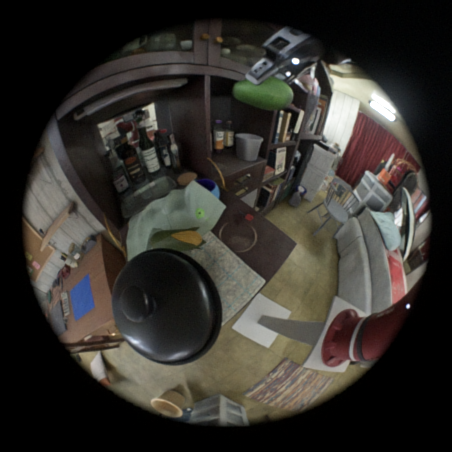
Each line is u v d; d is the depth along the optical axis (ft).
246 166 2.150
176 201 1.372
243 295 0.811
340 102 3.220
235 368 1.800
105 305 0.950
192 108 1.084
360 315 0.518
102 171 1.153
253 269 0.954
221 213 1.266
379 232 2.071
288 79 0.261
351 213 4.383
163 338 0.238
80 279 1.025
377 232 2.127
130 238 1.033
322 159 4.022
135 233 1.061
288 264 4.009
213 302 0.388
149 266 0.398
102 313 0.844
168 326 0.267
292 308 3.004
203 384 1.305
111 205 1.194
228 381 1.443
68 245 1.084
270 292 3.418
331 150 3.663
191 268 0.438
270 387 1.110
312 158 4.388
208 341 0.306
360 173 6.889
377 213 2.246
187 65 0.438
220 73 0.665
